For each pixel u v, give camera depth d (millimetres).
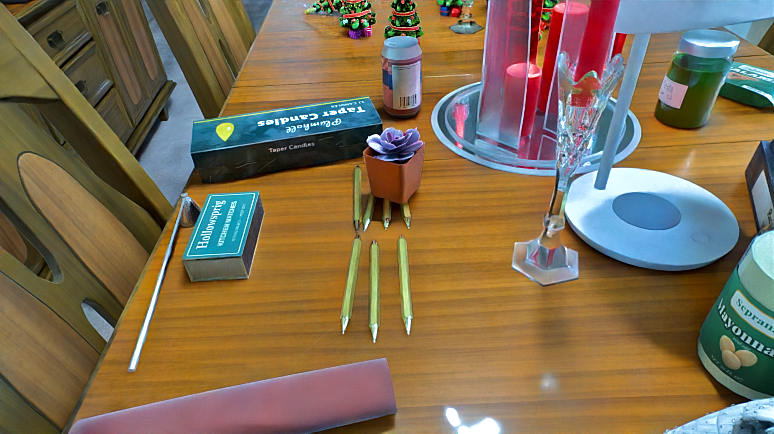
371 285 537
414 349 482
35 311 466
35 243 496
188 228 641
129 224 624
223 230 579
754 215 607
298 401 410
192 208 635
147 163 2165
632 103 851
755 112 806
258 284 558
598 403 431
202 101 1022
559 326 496
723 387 439
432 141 785
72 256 528
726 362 424
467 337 490
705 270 546
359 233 619
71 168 553
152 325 520
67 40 1628
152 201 658
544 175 694
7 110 493
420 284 547
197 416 403
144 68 2177
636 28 432
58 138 1527
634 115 811
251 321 518
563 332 490
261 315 523
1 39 498
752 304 387
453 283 546
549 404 432
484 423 421
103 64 1825
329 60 1062
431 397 442
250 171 725
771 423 297
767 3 366
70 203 539
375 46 1114
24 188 490
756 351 398
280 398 412
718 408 425
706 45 702
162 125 2432
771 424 297
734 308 406
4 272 448
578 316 504
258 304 535
